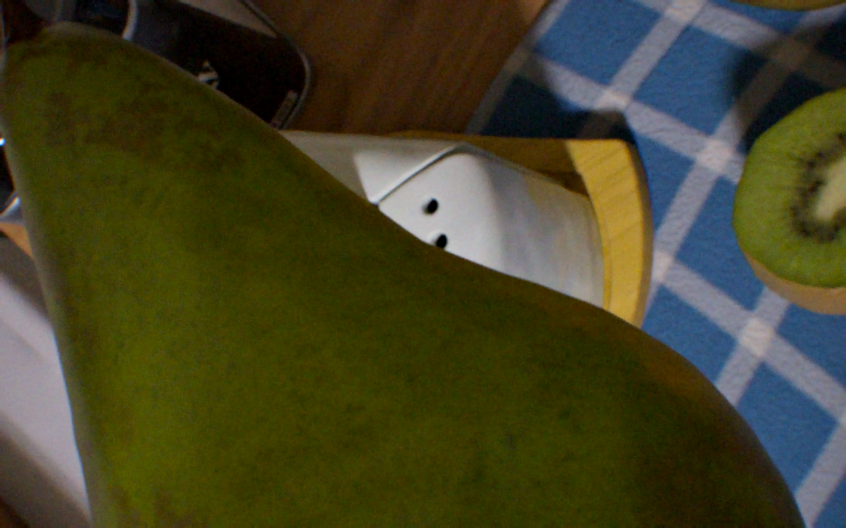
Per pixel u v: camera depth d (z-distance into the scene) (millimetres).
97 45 155
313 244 144
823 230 414
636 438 129
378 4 525
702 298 469
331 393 133
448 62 512
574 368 133
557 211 449
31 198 153
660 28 481
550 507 124
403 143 418
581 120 489
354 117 525
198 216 145
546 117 494
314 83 533
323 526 125
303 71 528
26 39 157
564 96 492
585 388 132
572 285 451
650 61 482
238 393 137
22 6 159
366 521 124
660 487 127
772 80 466
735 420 139
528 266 425
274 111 522
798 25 464
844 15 458
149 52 158
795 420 455
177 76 155
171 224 145
